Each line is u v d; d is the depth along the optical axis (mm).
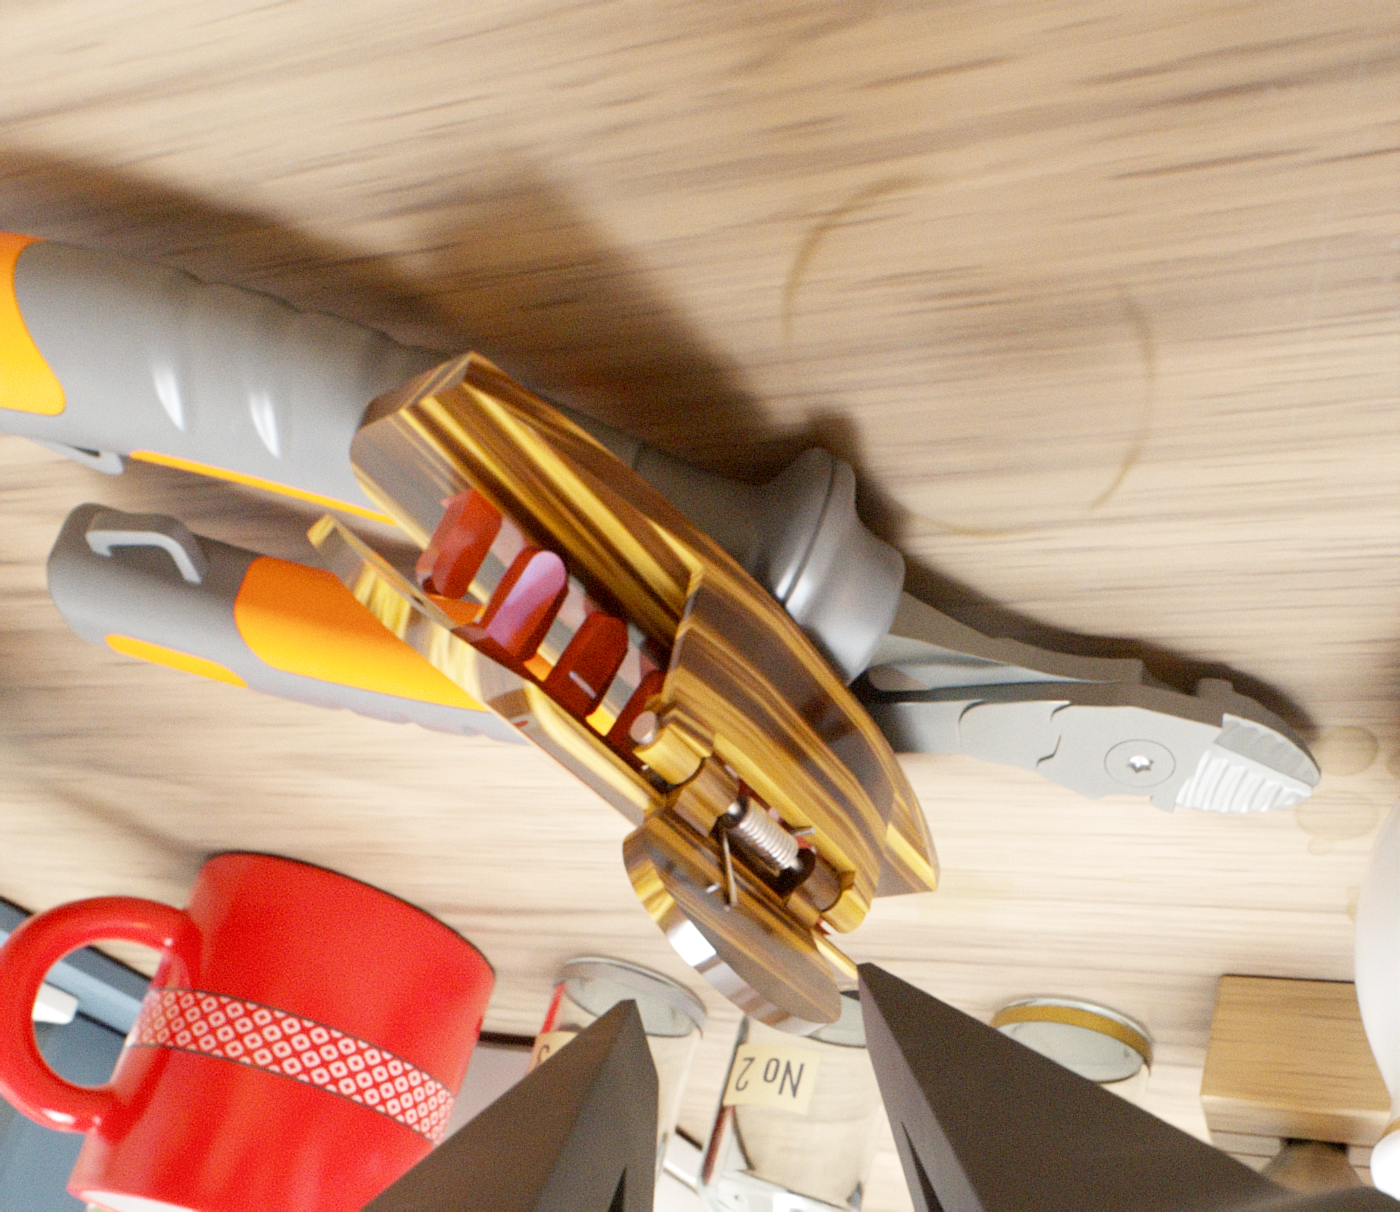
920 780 220
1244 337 130
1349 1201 65
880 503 162
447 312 148
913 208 125
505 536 141
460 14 117
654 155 125
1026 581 169
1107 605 170
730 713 143
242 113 130
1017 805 221
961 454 152
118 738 271
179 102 131
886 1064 114
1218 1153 82
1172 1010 286
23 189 145
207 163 137
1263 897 232
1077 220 122
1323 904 230
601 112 122
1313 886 225
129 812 308
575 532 138
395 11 118
